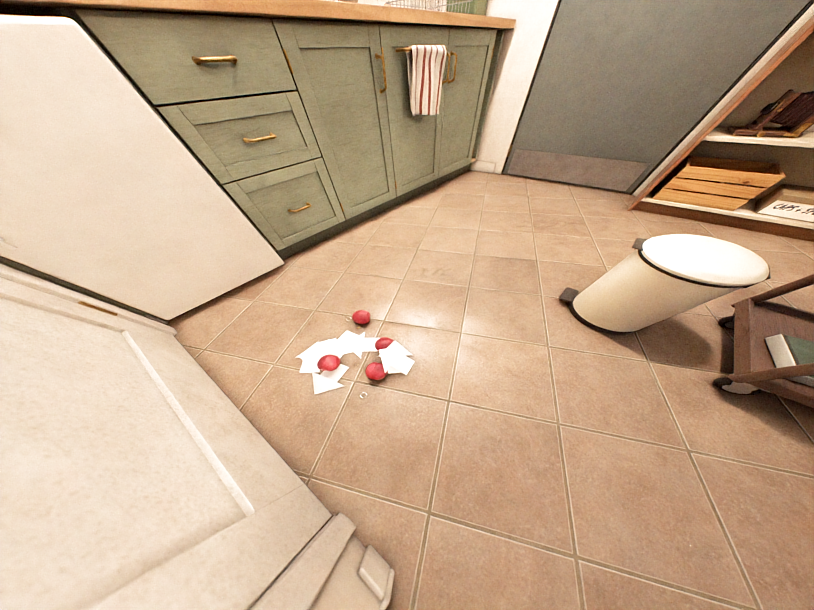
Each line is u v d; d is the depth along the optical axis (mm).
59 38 423
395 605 414
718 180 1105
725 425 588
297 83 742
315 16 656
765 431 576
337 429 618
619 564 437
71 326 529
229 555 289
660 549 448
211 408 571
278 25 636
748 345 600
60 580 197
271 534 355
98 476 287
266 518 376
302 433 615
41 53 420
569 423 606
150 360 591
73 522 234
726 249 528
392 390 686
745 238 1142
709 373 683
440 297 945
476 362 738
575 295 869
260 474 465
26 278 540
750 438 567
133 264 693
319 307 934
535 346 769
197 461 409
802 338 625
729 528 463
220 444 470
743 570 427
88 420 346
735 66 993
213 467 419
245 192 824
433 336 813
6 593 175
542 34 1212
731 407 617
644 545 452
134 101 522
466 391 675
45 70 432
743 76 999
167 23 514
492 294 945
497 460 557
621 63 1149
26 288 527
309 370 739
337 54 777
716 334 773
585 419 611
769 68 822
